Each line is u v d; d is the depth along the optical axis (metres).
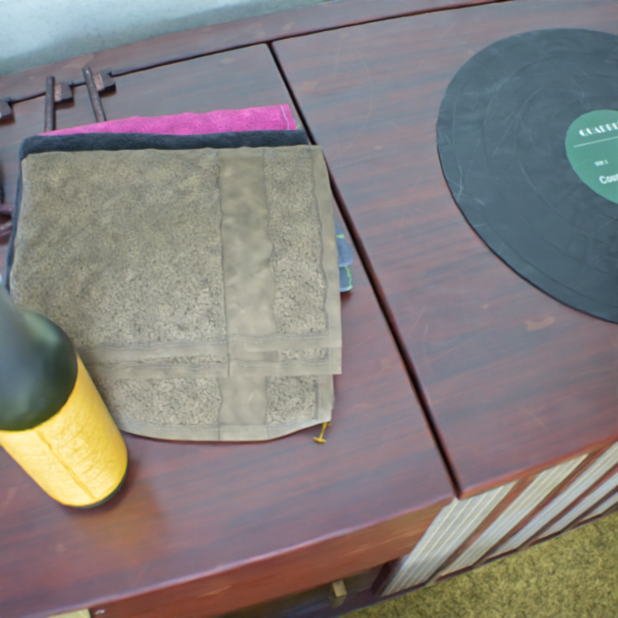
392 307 0.497
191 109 0.582
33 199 0.458
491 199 0.539
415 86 0.597
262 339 0.439
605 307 0.496
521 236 0.524
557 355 0.481
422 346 0.483
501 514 0.643
